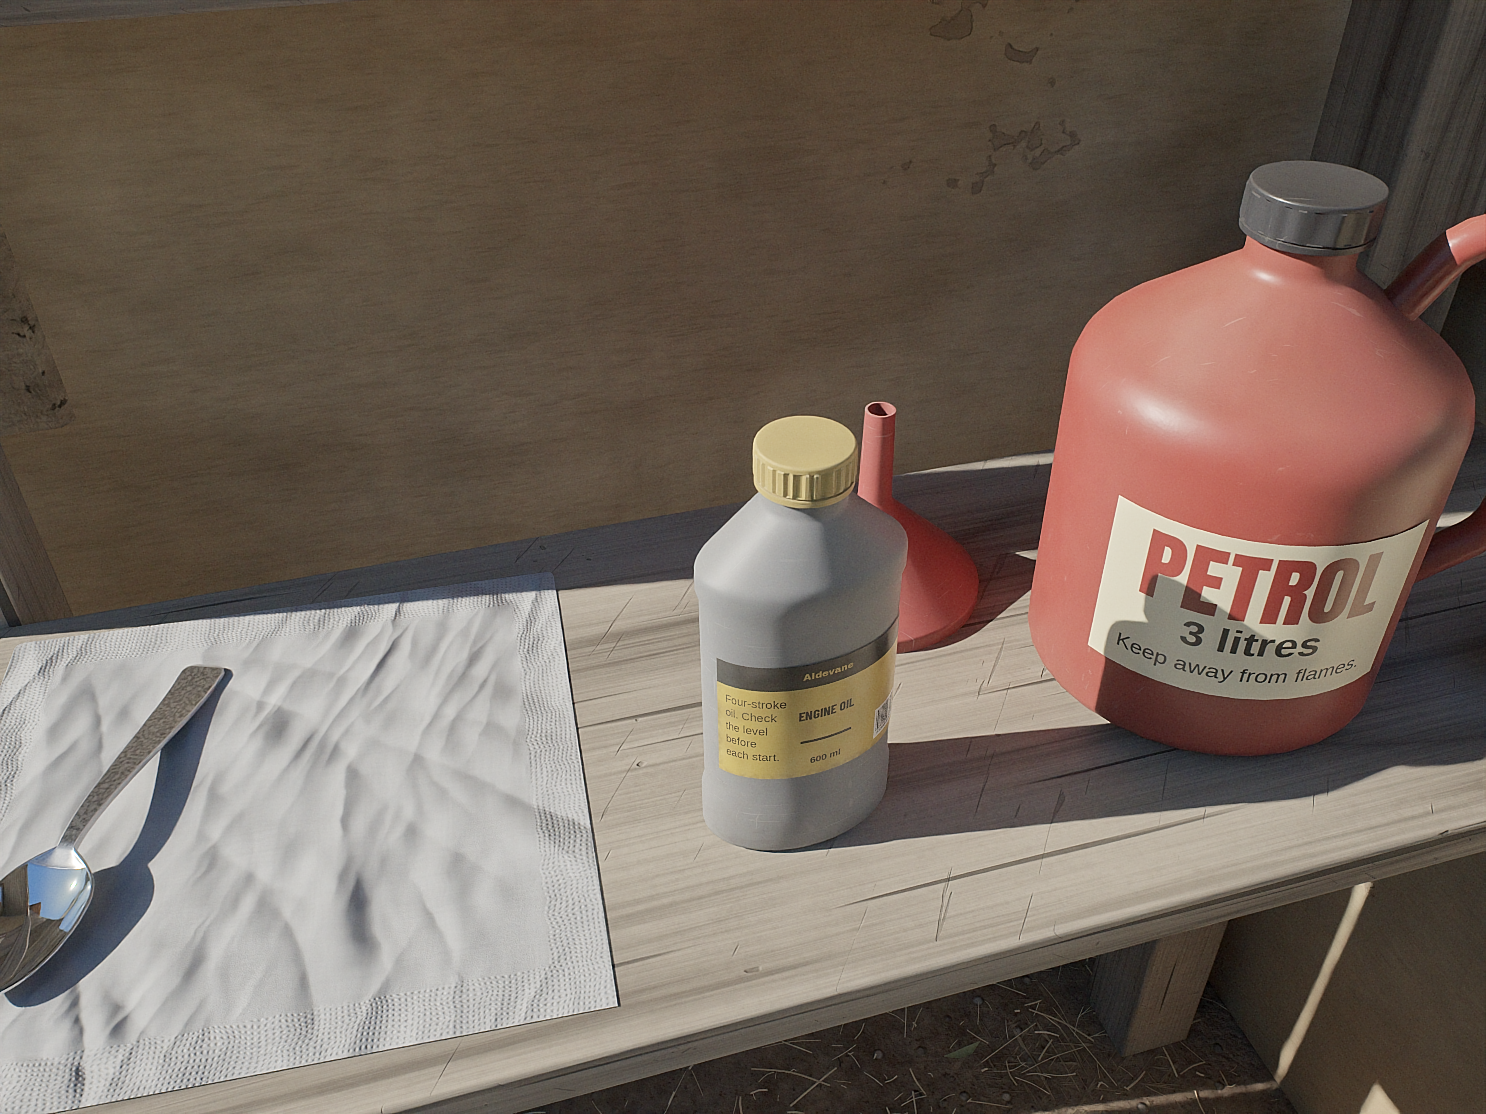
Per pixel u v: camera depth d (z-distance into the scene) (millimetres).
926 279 889
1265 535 515
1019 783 587
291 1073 474
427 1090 468
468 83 725
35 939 519
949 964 511
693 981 504
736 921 527
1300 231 498
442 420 846
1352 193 501
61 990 502
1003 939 519
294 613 688
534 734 613
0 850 559
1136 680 584
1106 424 540
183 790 586
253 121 705
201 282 748
